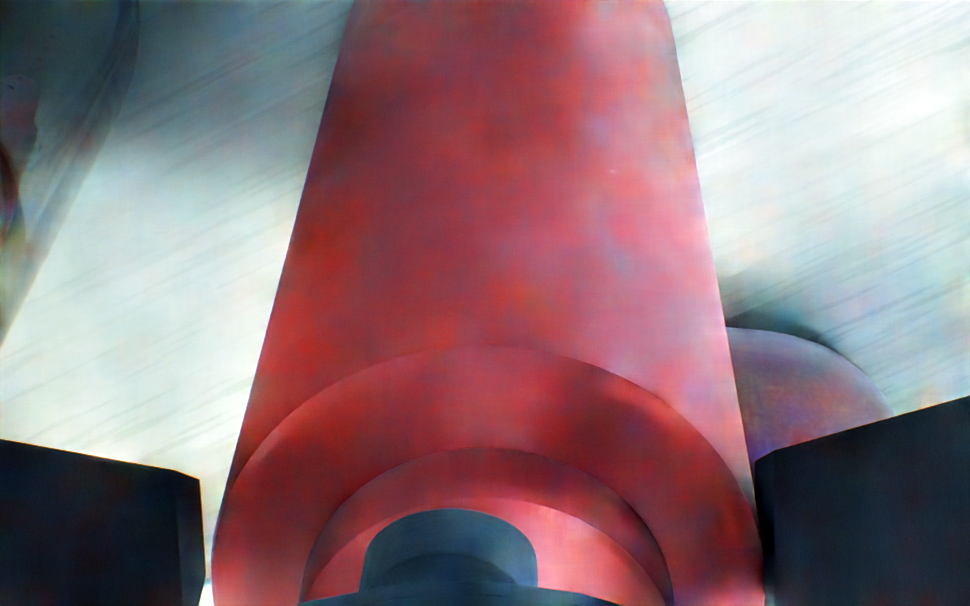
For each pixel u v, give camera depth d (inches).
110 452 15.00
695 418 7.83
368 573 4.38
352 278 8.52
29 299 14.46
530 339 7.70
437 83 10.24
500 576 4.24
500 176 9.07
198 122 13.87
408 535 4.40
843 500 6.81
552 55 10.58
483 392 7.66
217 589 8.10
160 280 14.38
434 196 8.95
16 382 14.75
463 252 8.37
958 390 14.67
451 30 10.93
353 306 8.25
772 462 7.66
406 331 7.83
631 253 8.76
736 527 7.92
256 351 14.62
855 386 13.12
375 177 9.44
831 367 13.23
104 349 14.63
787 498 7.47
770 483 7.74
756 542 7.99
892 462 6.29
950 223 14.11
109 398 14.80
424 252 8.44
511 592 4.20
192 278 14.37
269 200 14.11
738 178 13.99
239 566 8.02
